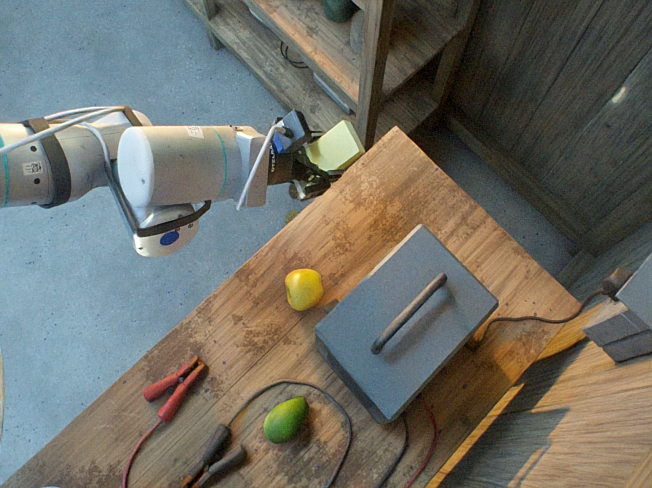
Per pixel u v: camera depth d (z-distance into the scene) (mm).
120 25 2142
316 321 957
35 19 2160
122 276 1785
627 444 521
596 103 1396
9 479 876
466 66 1715
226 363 934
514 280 977
